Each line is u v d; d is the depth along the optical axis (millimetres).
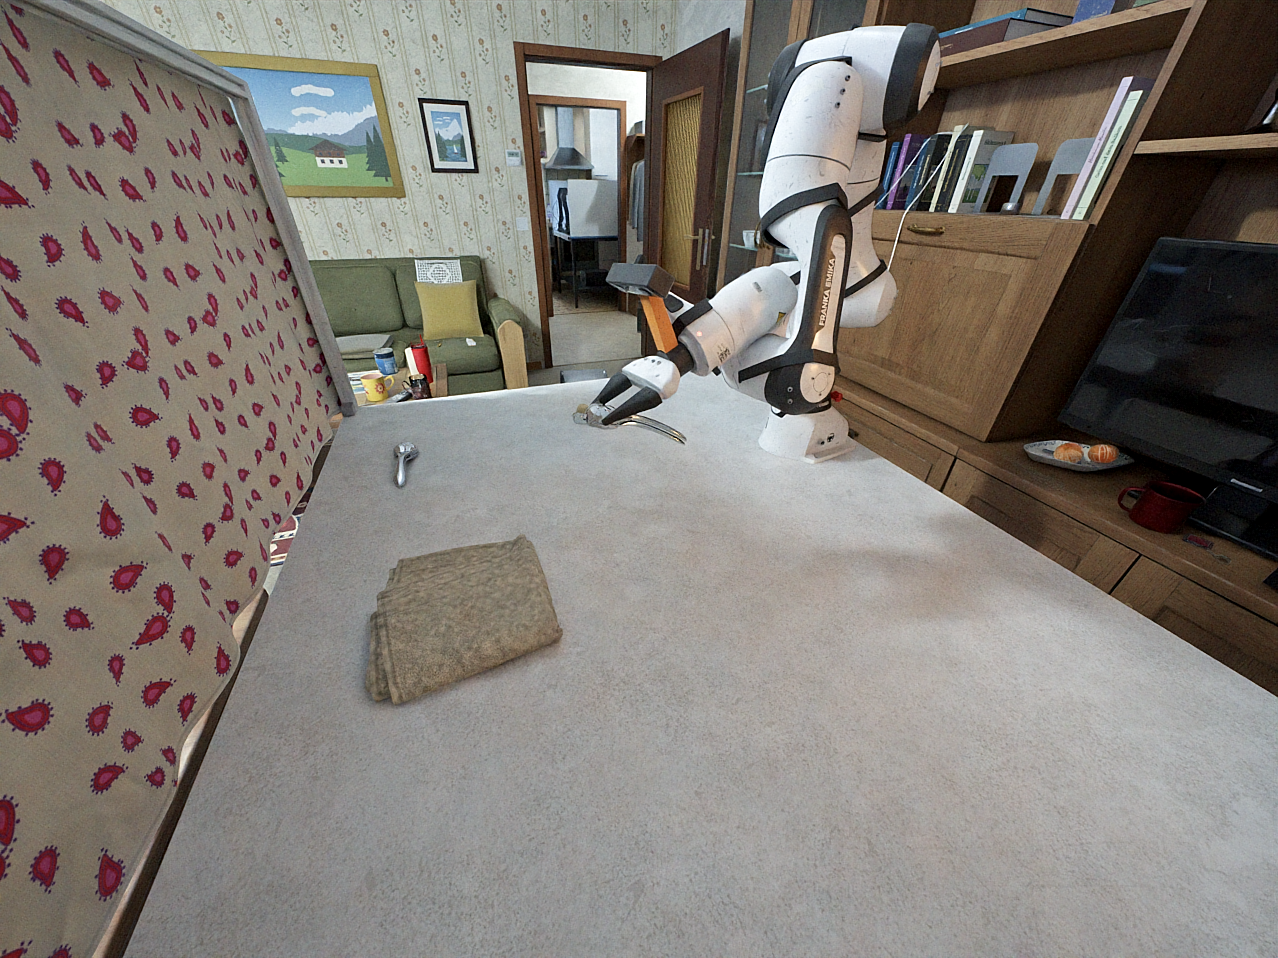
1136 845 422
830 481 946
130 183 566
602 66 3076
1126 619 646
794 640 611
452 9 2674
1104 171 1037
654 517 837
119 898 382
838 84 545
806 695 545
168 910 378
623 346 4533
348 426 1142
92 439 435
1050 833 429
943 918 378
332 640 604
